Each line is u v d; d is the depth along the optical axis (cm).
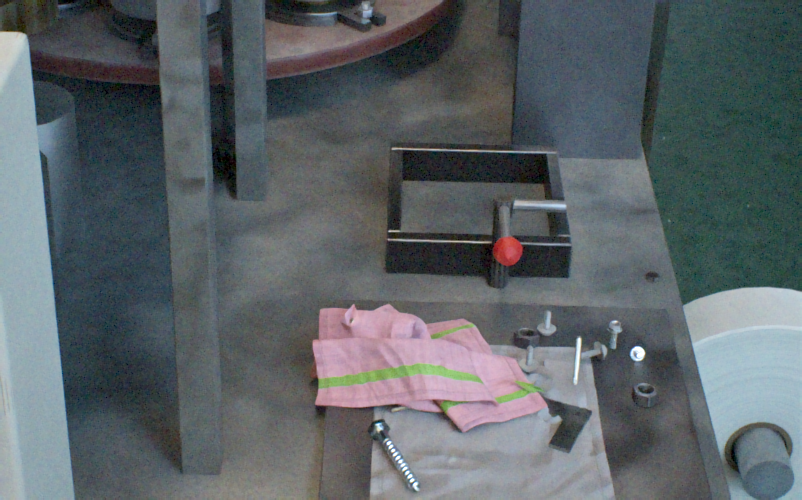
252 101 166.7
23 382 103.0
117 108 191.5
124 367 146.2
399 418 138.1
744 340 209.5
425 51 206.8
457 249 158.8
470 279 159.9
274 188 175.3
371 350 139.7
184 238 121.6
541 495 129.6
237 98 166.6
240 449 136.3
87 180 176.2
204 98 115.8
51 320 110.9
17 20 138.2
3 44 99.9
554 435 135.7
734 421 216.2
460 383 138.1
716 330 210.2
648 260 163.4
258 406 141.5
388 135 186.4
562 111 179.2
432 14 197.5
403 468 130.7
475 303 153.9
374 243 165.6
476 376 139.6
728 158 354.4
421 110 192.1
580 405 140.0
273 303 155.7
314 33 190.1
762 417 215.7
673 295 157.8
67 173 159.3
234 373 145.7
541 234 167.6
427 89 197.1
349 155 182.1
